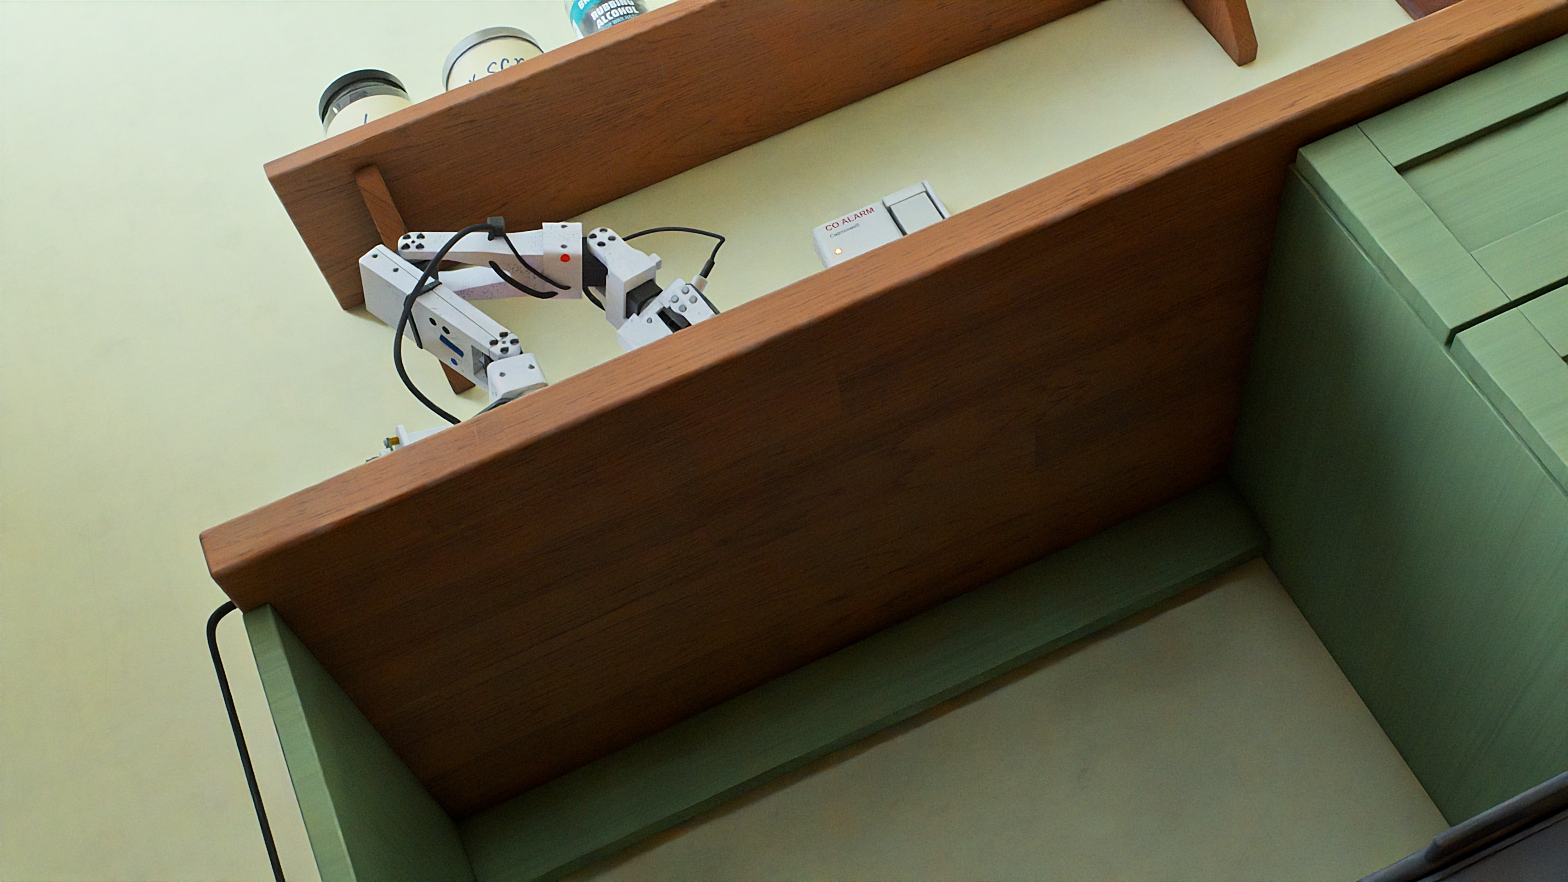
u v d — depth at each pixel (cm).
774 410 108.1
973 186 168.3
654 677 129.9
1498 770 118.6
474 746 126.6
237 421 163.3
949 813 135.6
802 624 133.2
